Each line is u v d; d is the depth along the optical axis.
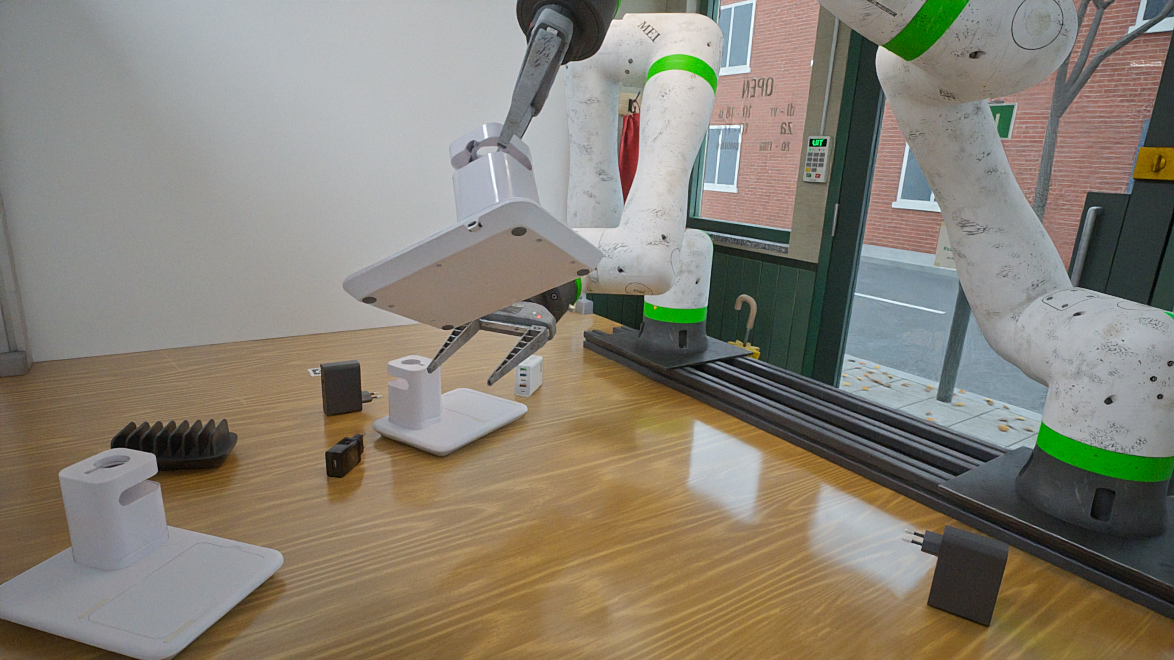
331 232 1.464
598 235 0.989
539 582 0.661
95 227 1.215
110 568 0.605
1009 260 0.839
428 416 0.968
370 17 1.397
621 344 1.381
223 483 0.818
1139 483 0.709
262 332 1.433
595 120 1.206
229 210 1.337
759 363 1.322
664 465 0.935
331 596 0.622
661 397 1.210
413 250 0.555
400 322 1.612
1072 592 0.687
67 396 1.062
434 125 1.536
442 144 1.559
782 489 0.882
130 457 0.631
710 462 0.952
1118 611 0.659
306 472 0.858
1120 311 0.718
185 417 1.007
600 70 1.157
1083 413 0.726
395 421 0.971
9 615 0.544
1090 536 0.713
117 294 1.262
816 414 1.088
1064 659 0.588
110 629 0.533
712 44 1.085
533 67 0.578
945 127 0.807
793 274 2.616
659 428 1.066
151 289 1.292
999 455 0.932
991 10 0.593
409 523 0.753
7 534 0.686
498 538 0.733
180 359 1.275
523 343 0.824
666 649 0.577
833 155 2.406
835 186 2.413
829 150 2.396
